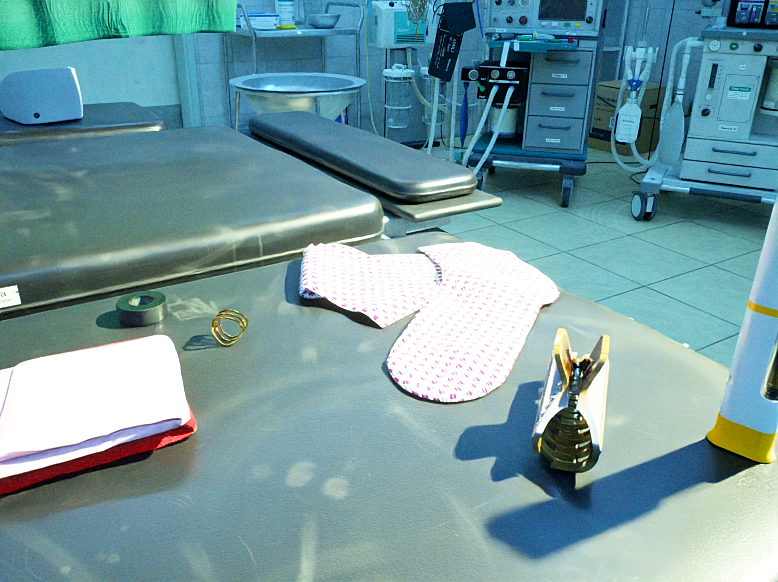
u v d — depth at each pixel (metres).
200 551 0.278
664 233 3.195
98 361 0.386
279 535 0.287
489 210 3.471
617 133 3.433
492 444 0.350
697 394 0.395
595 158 4.525
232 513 0.298
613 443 0.354
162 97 4.009
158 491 0.310
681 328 2.321
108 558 0.274
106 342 0.434
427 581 0.268
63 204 0.690
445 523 0.297
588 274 2.734
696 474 0.332
